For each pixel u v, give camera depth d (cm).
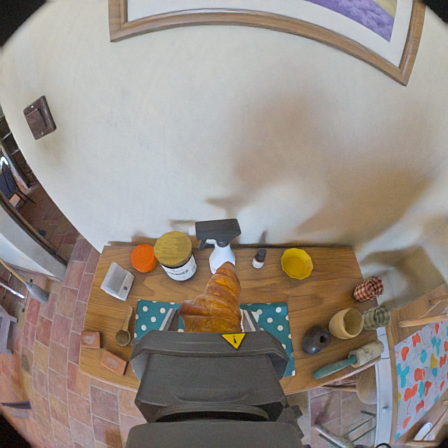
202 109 22.0
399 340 33.9
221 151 28.5
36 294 77.7
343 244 58.1
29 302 82.1
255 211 41.9
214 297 18.0
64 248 123.1
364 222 46.9
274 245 55.7
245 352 9.8
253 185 35.2
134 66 14.6
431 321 24.3
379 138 23.8
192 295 42.7
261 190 36.4
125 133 23.3
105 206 37.2
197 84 18.6
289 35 12.4
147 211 40.1
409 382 23.3
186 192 36.0
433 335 31.2
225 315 16.3
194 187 35.0
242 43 13.9
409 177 30.4
